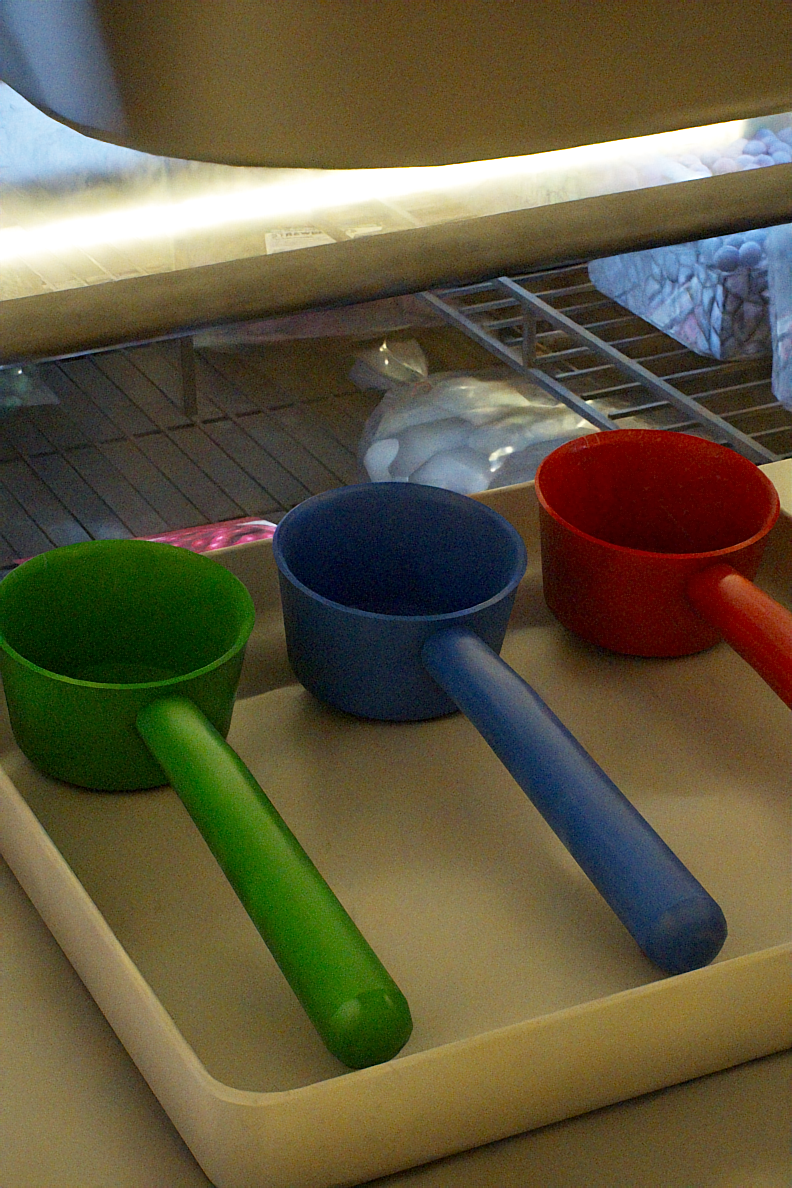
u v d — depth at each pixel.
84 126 0.373
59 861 0.584
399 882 0.619
